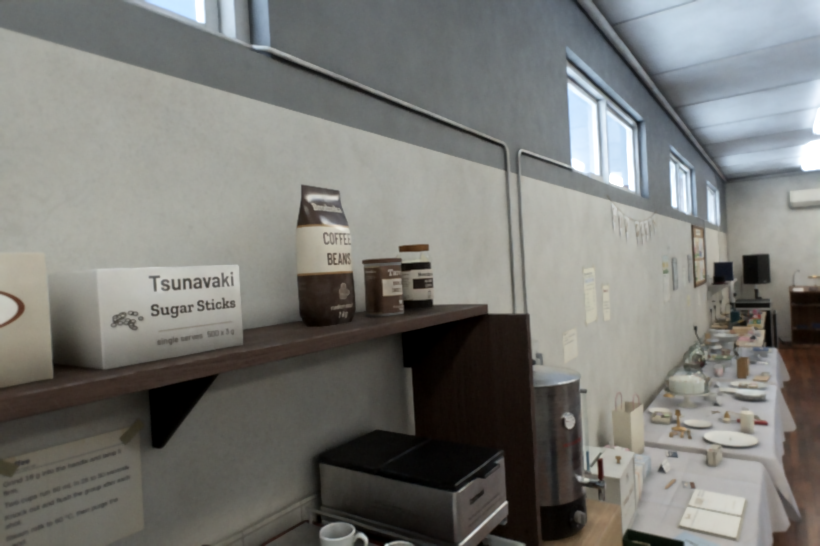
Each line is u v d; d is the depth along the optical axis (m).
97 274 0.624
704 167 7.956
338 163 1.277
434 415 1.424
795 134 6.893
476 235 1.848
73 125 0.796
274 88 1.121
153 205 0.894
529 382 1.264
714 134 6.620
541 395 1.458
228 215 1.015
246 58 1.064
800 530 3.446
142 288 0.667
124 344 0.646
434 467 1.038
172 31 0.934
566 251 2.628
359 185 1.338
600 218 3.157
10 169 0.728
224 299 0.763
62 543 0.762
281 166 1.129
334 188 1.262
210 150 0.988
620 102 3.818
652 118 4.648
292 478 1.122
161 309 0.686
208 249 0.977
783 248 10.369
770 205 10.456
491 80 1.994
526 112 2.267
